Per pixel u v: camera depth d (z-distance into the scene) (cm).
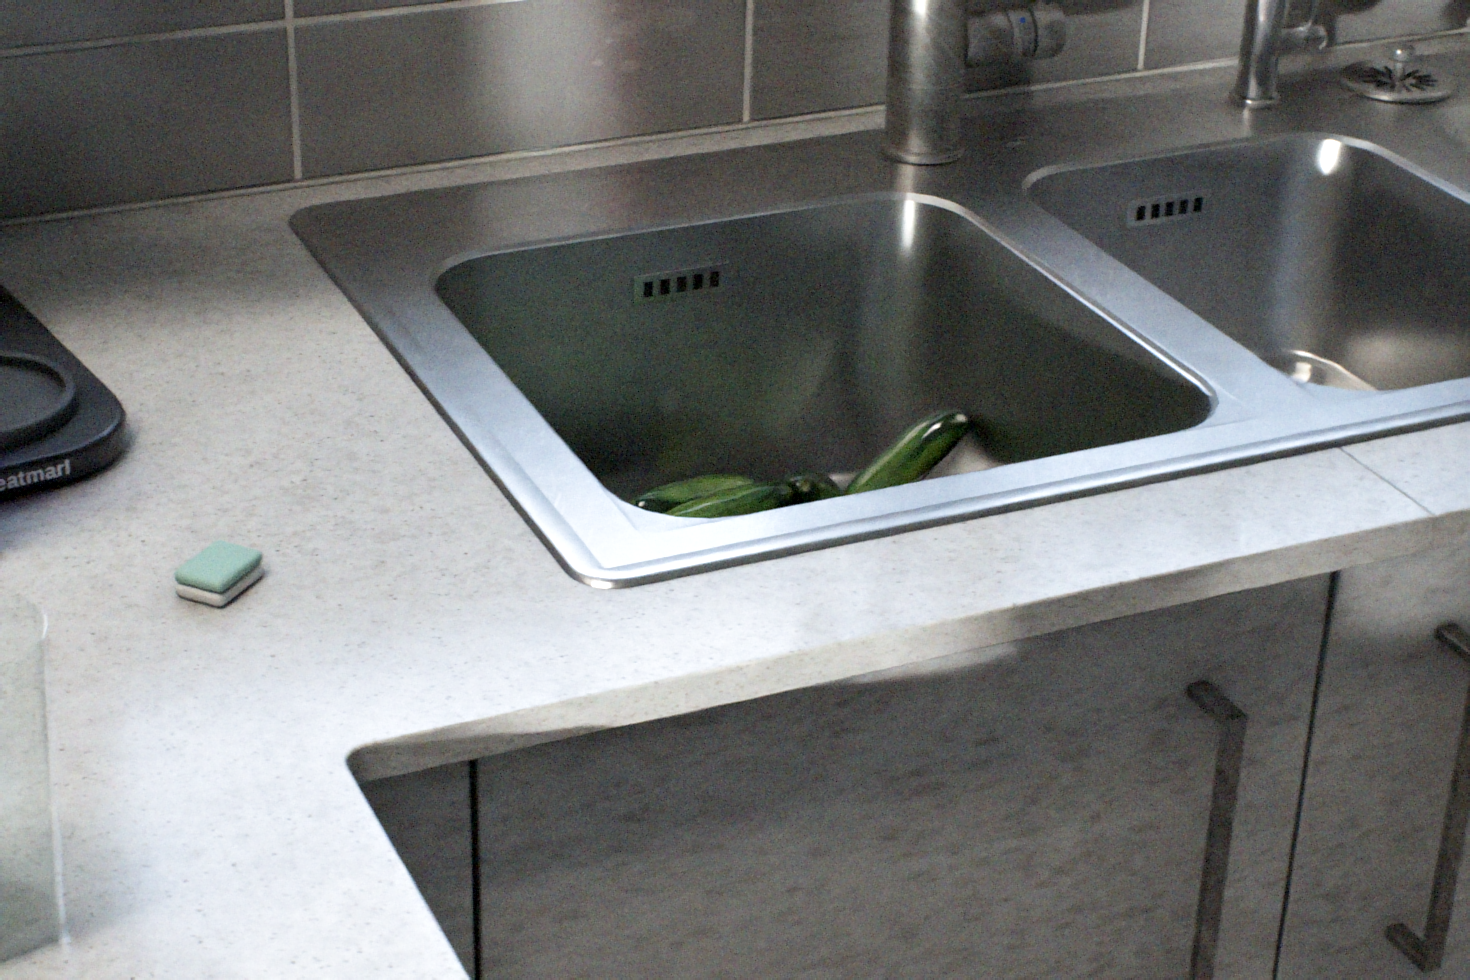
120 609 120.0
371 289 151.8
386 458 133.8
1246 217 179.7
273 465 132.9
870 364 171.5
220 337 146.2
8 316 143.2
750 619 120.5
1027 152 174.1
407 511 128.9
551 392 163.0
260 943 98.8
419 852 116.9
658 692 115.9
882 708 124.3
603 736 118.3
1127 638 128.8
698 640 118.8
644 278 162.5
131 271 154.0
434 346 145.2
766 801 123.9
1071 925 136.0
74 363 138.1
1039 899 134.2
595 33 170.2
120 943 98.6
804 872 126.8
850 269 168.5
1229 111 182.1
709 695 117.2
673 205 164.4
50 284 152.1
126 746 110.2
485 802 117.2
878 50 179.3
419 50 165.7
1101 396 153.0
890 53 170.4
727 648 118.2
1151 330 149.3
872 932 130.4
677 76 173.9
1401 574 134.7
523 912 120.8
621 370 164.5
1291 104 183.7
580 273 160.8
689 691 116.6
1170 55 189.4
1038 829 132.0
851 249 168.0
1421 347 174.5
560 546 125.4
